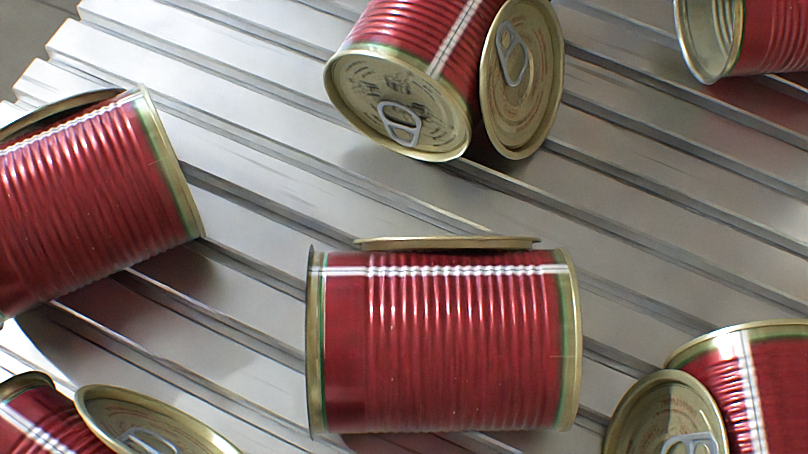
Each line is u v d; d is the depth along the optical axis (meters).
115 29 0.601
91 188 0.446
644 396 0.446
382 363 0.407
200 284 0.511
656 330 0.496
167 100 0.569
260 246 0.521
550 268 0.424
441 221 0.540
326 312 0.409
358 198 0.534
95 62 0.579
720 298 0.504
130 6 0.599
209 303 0.506
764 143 0.549
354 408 0.414
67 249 0.449
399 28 0.482
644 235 0.523
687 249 0.518
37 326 0.500
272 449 0.470
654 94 0.565
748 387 0.398
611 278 0.510
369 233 0.524
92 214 0.448
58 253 0.448
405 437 0.472
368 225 0.526
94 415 0.416
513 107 0.524
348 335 0.406
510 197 0.533
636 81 0.584
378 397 0.411
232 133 0.568
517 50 0.517
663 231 0.523
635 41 0.583
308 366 0.405
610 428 0.459
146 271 0.514
